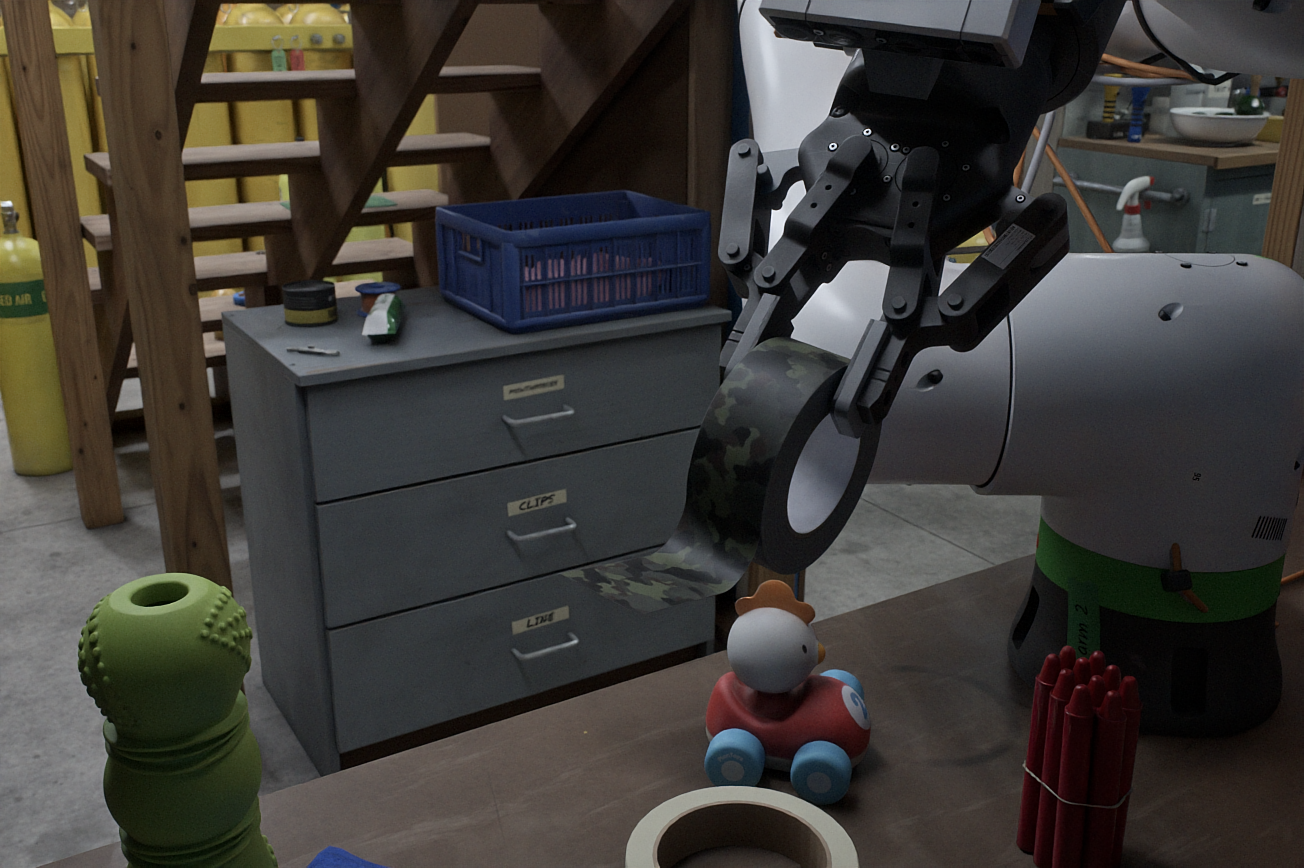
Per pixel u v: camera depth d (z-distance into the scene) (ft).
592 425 7.005
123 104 5.895
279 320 6.995
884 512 10.649
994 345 2.111
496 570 6.937
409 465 6.472
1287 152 4.520
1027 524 10.419
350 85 8.124
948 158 1.499
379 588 6.580
